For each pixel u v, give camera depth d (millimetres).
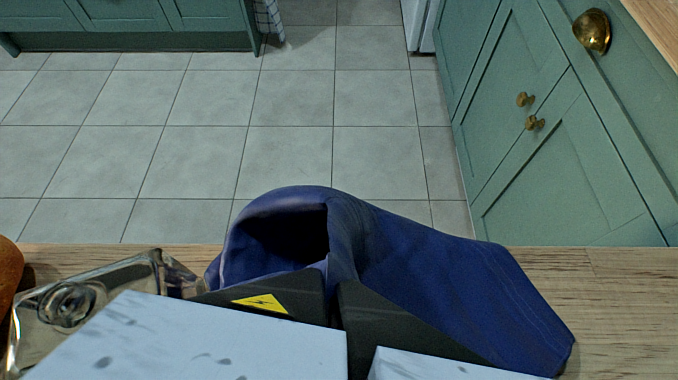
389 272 214
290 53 1779
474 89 1067
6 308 199
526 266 222
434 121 1514
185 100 1600
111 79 1684
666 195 428
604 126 534
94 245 233
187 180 1358
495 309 204
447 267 219
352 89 1629
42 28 1630
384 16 1948
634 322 203
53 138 1483
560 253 227
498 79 916
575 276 219
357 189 1327
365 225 211
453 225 1241
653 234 445
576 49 596
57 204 1304
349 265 102
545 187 699
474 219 1062
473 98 1095
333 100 1592
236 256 194
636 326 202
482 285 212
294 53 1778
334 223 131
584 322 204
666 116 436
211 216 1270
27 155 1434
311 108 1564
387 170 1374
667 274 219
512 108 839
